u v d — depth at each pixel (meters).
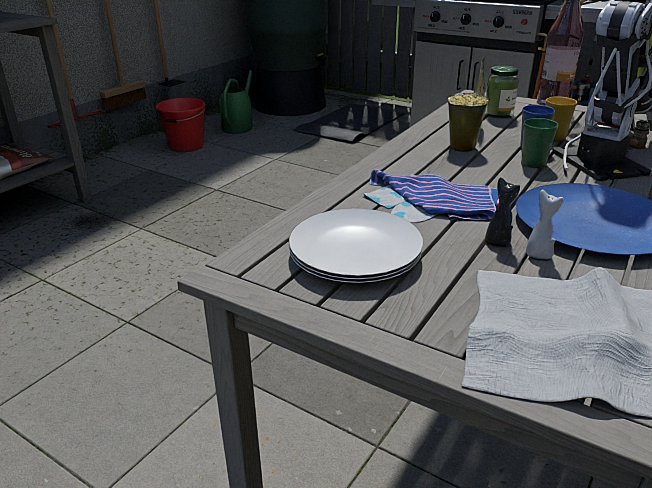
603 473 0.678
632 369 0.702
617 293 0.831
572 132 1.487
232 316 0.932
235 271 0.927
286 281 0.907
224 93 3.551
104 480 1.457
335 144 3.548
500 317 0.809
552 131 1.234
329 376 1.774
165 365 1.825
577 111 1.641
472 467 1.478
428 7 2.863
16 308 2.100
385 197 1.153
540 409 0.664
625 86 1.184
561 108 1.381
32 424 1.620
